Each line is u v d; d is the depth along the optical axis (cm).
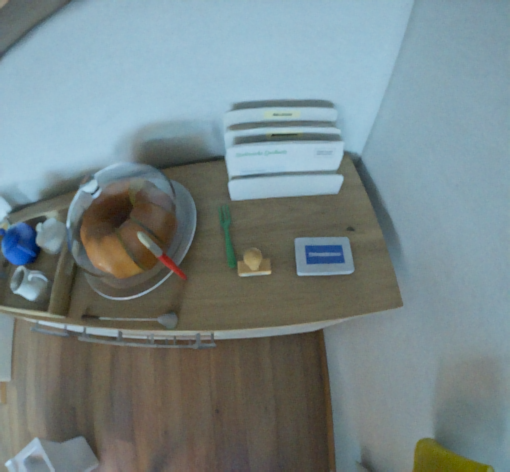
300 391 97.7
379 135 42.0
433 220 29.8
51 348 104.3
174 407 94.2
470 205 21.2
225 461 80.5
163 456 80.0
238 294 36.0
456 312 24.6
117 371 101.7
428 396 27.9
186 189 44.0
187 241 39.0
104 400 92.6
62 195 50.3
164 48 25.7
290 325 33.5
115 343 41.5
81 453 66.7
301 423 89.7
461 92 17.1
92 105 31.6
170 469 76.3
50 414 81.6
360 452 51.2
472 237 21.4
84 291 36.5
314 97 38.1
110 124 37.2
